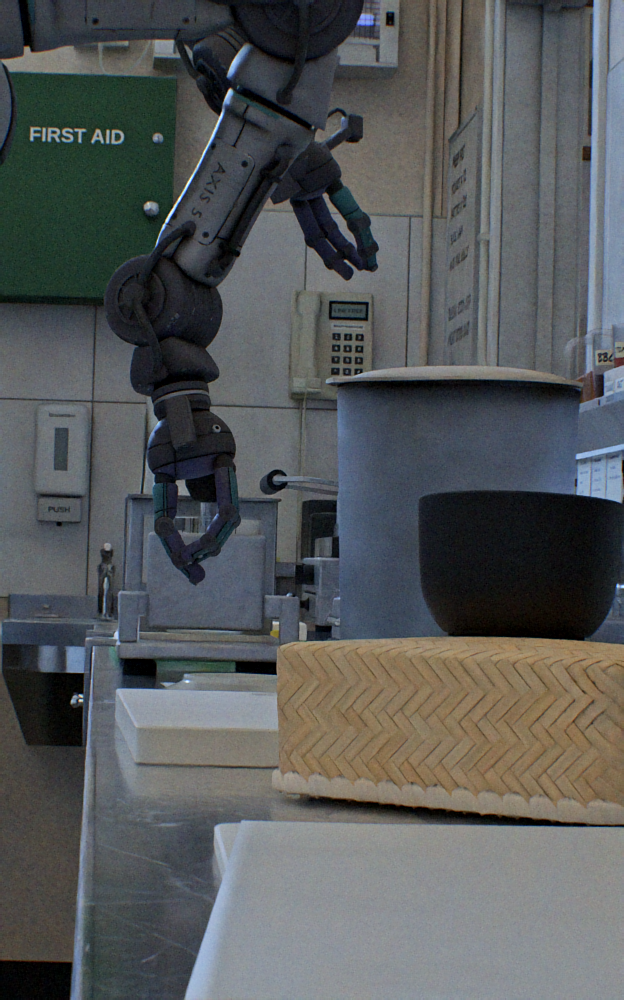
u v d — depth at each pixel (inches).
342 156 216.37
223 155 66.74
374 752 40.50
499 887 27.95
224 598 87.76
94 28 65.25
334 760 41.05
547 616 41.54
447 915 25.51
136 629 84.41
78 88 208.67
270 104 66.18
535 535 41.34
